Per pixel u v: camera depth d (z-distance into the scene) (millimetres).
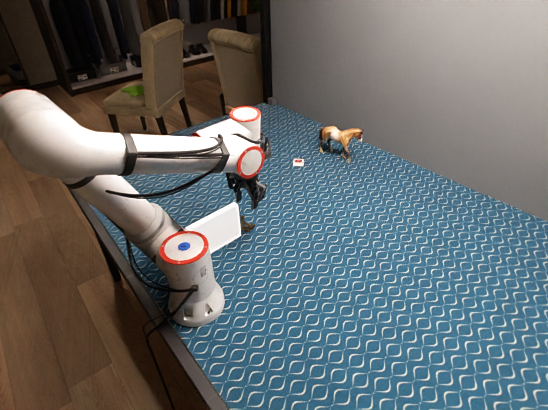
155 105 2889
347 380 831
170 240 917
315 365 863
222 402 807
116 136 658
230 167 839
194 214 1344
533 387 801
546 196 1197
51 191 2817
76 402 1524
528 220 1233
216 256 1167
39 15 4133
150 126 3681
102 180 792
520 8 1062
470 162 1354
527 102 1137
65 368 1648
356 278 1068
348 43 1577
